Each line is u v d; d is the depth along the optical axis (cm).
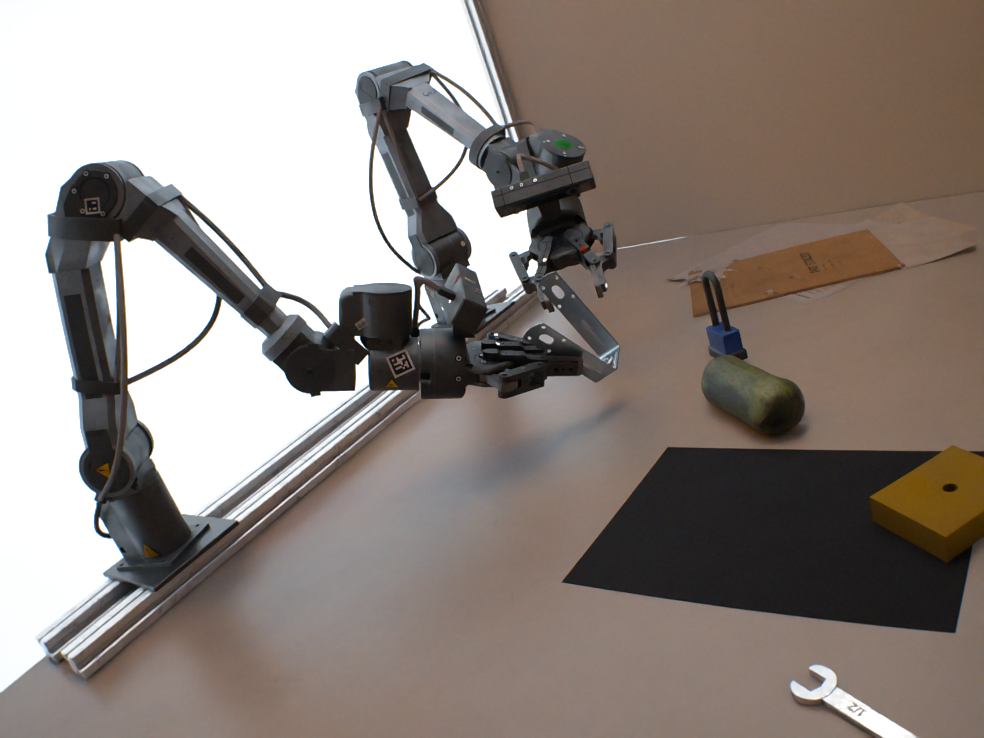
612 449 78.6
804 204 133.7
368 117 116.2
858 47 116.3
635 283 130.4
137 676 66.2
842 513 56.3
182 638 70.4
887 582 47.9
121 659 69.9
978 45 106.2
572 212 94.9
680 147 140.7
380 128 117.0
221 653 66.0
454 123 106.5
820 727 39.6
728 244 134.2
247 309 73.9
